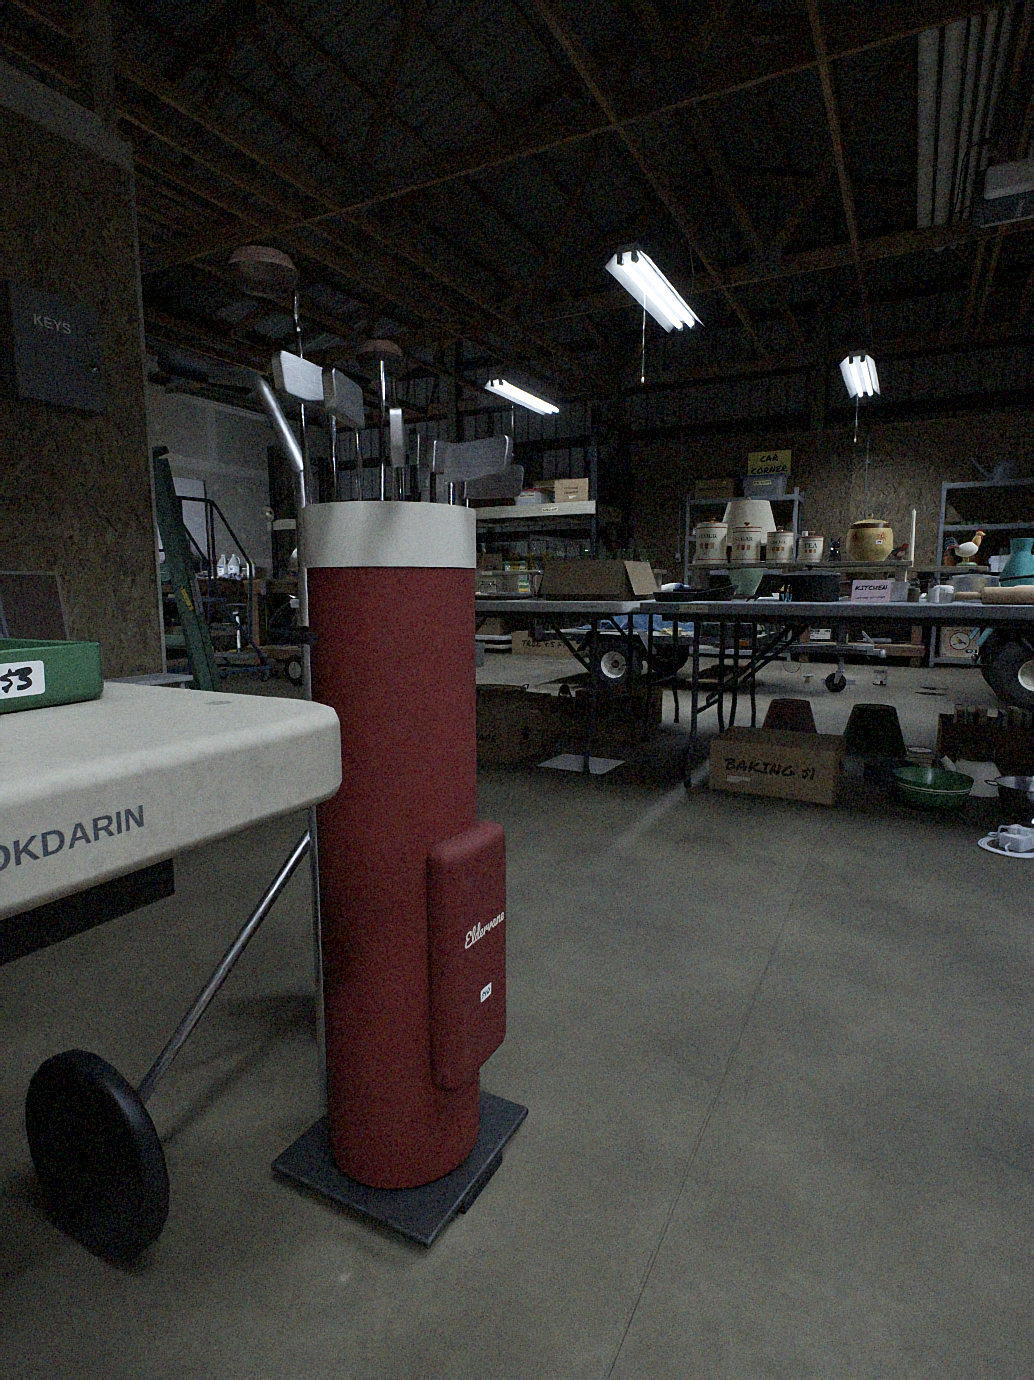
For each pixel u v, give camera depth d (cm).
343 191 469.1
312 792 33.8
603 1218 93.8
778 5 556.9
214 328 754.2
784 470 818.0
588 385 908.3
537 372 851.9
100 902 29.1
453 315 976.7
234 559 913.6
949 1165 102.3
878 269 765.4
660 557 895.8
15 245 244.7
